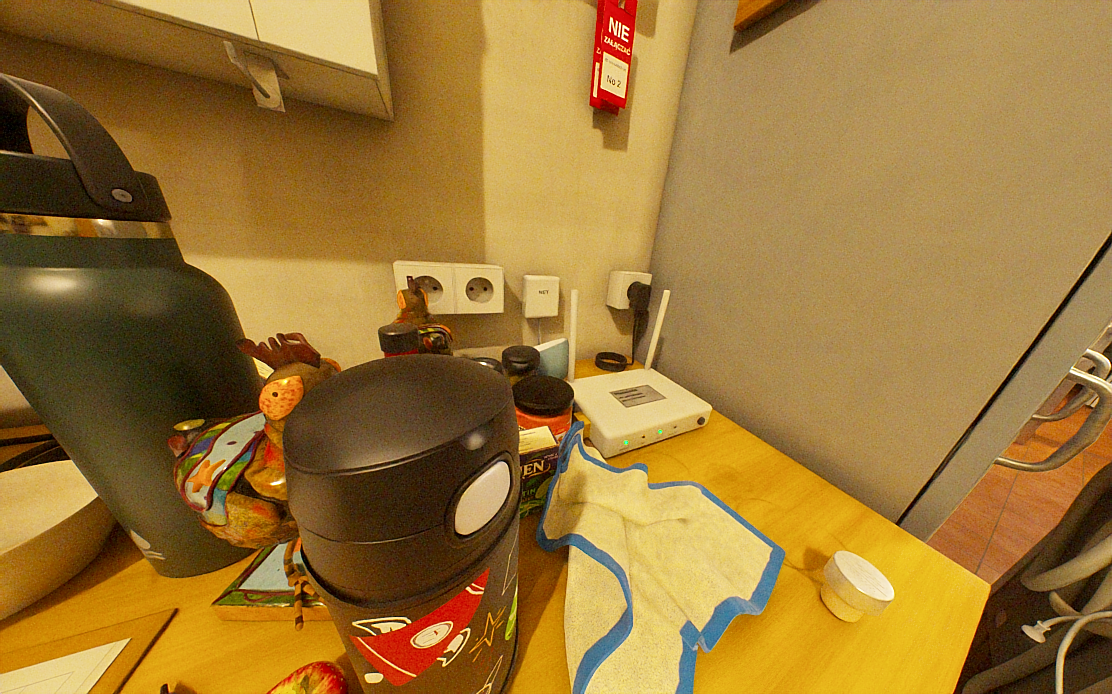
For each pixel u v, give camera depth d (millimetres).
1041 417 423
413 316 288
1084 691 431
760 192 343
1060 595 525
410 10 279
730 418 405
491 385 85
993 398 337
